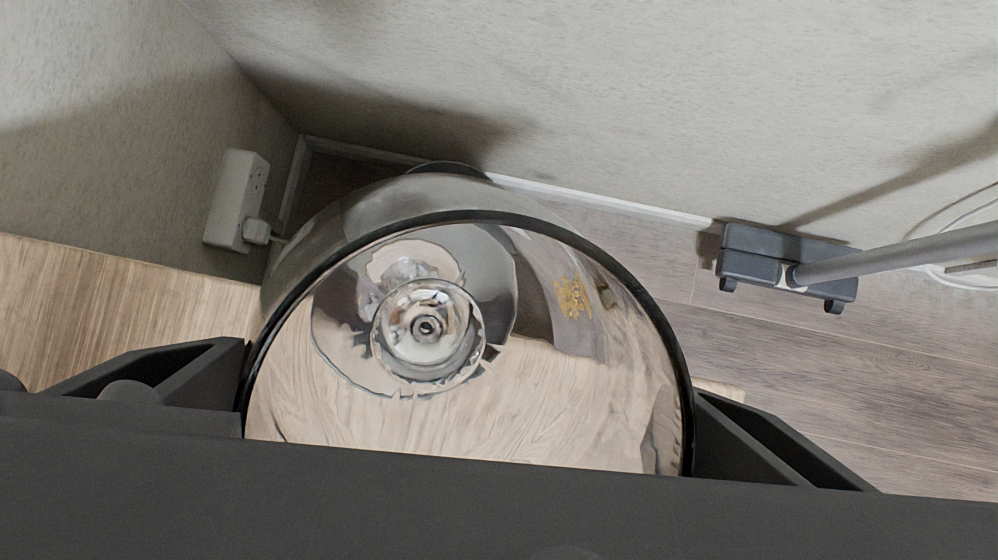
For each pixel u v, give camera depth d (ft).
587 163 3.426
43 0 1.795
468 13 2.102
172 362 0.289
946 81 1.903
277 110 3.612
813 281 3.414
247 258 3.626
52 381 1.219
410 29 2.302
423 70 2.644
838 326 4.153
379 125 3.520
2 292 1.234
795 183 3.059
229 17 2.515
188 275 1.244
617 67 2.263
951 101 2.010
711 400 0.324
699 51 2.036
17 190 1.848
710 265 4.180
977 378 4.133
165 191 2.636
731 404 0.314
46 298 1.234
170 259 2.788
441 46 2.387
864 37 1.773
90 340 1.227
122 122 2.263
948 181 2.645
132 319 1.232
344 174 4.203
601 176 3.608
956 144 2.297
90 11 1.989
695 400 0.312
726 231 3.829
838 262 3.119
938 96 1.997
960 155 2.379
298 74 2.990
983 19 1.588
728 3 1.751
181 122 2.647
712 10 1.800
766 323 4.148
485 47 2.321
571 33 2.093
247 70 3.078
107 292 1.237
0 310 1.230
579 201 4.080
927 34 1.698
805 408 4.099
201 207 2.969
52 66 1.882
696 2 1.778
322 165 4.207
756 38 1.893
